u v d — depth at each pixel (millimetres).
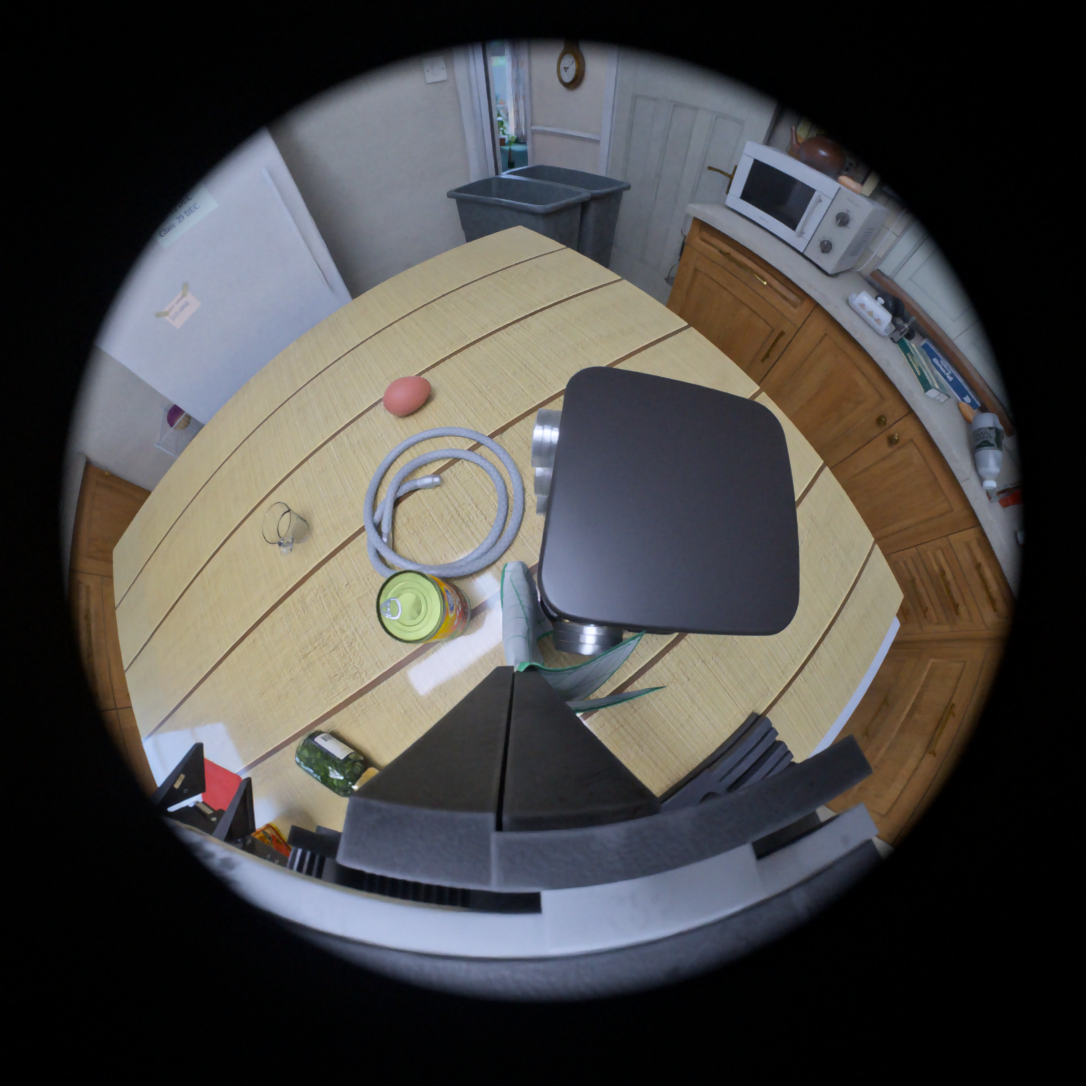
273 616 397
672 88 537
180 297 329
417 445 473
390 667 381
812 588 396
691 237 842
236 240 336
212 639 379
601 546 189
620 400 218
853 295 569
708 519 192
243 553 427
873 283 641
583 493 198
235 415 522
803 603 391
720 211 703
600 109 882
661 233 1286
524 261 618
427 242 1139
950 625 571
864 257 604
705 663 376
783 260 609
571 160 1340
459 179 904
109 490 668
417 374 515
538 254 628
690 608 177
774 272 686
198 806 153
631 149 931
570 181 937
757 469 202
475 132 705
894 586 385
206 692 347
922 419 484
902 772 420
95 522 566
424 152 709
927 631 680
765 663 370
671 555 187
